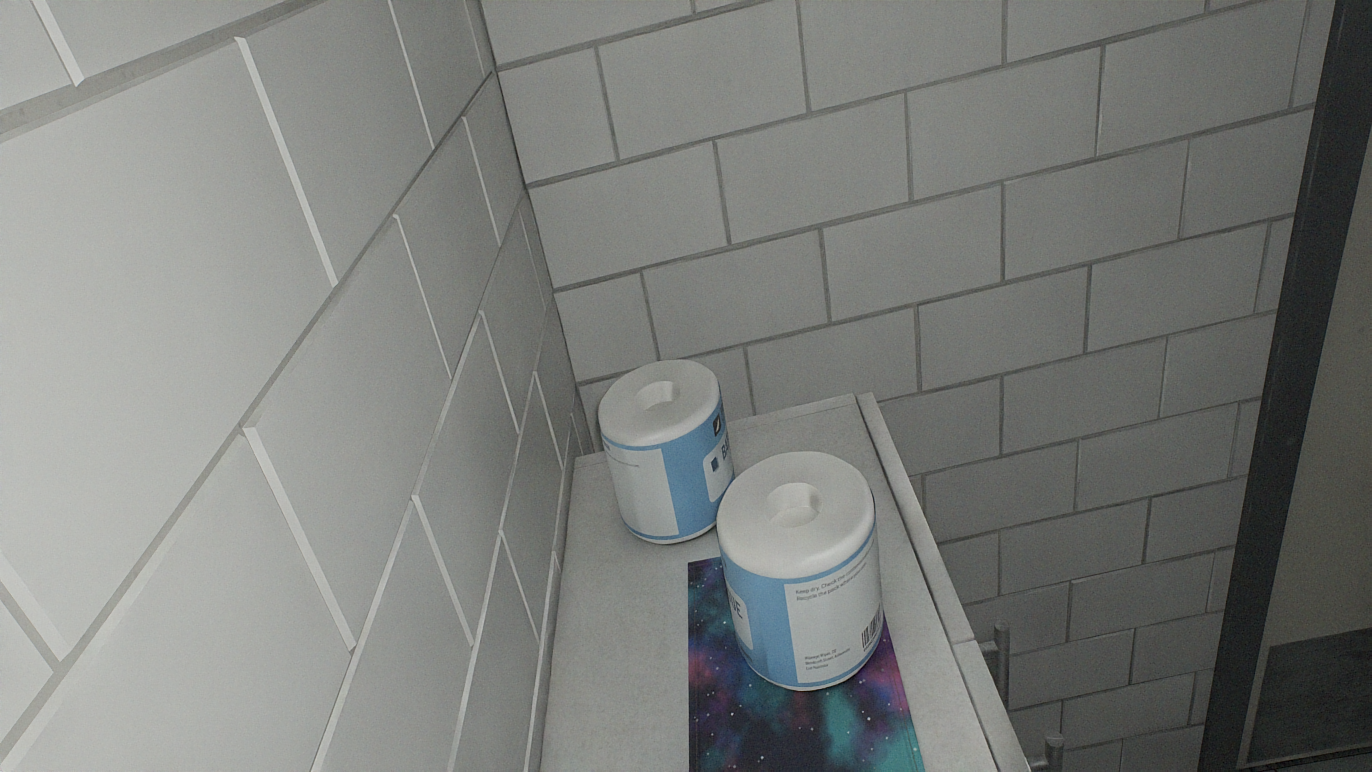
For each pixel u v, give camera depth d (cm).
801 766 50.9
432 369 47.6
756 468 58.1
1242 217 86.6
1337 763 126.1
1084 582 108.3
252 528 28.1
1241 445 99.8
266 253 31.8
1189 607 111.4
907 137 81.3
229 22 31.9
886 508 67.7
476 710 46.1
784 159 81.4
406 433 42.4
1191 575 108.8
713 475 68.3
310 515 31.8
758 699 55.5
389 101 47.6
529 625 59.0
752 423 81.4
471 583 48.6
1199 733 123.0
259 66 33.4
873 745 50.9
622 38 75.7
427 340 47.6
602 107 78.2
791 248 85.5
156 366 24.7
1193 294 90.4
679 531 68.7
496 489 56.4
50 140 22.1
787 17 75.5
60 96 23.1
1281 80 80.5
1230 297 90.8
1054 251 87.2
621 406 69.1
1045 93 79.8
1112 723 121.1
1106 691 118.1
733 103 78.6
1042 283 88.8
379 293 41.8
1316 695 120.5
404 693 37.6
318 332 34.8
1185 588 109.8
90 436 21.8
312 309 34.7
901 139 81.1
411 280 46.5
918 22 76.3
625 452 66.1
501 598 53.7
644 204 82.6
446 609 44.2
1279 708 121.4
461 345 54.0
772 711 54.5
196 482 26.0
